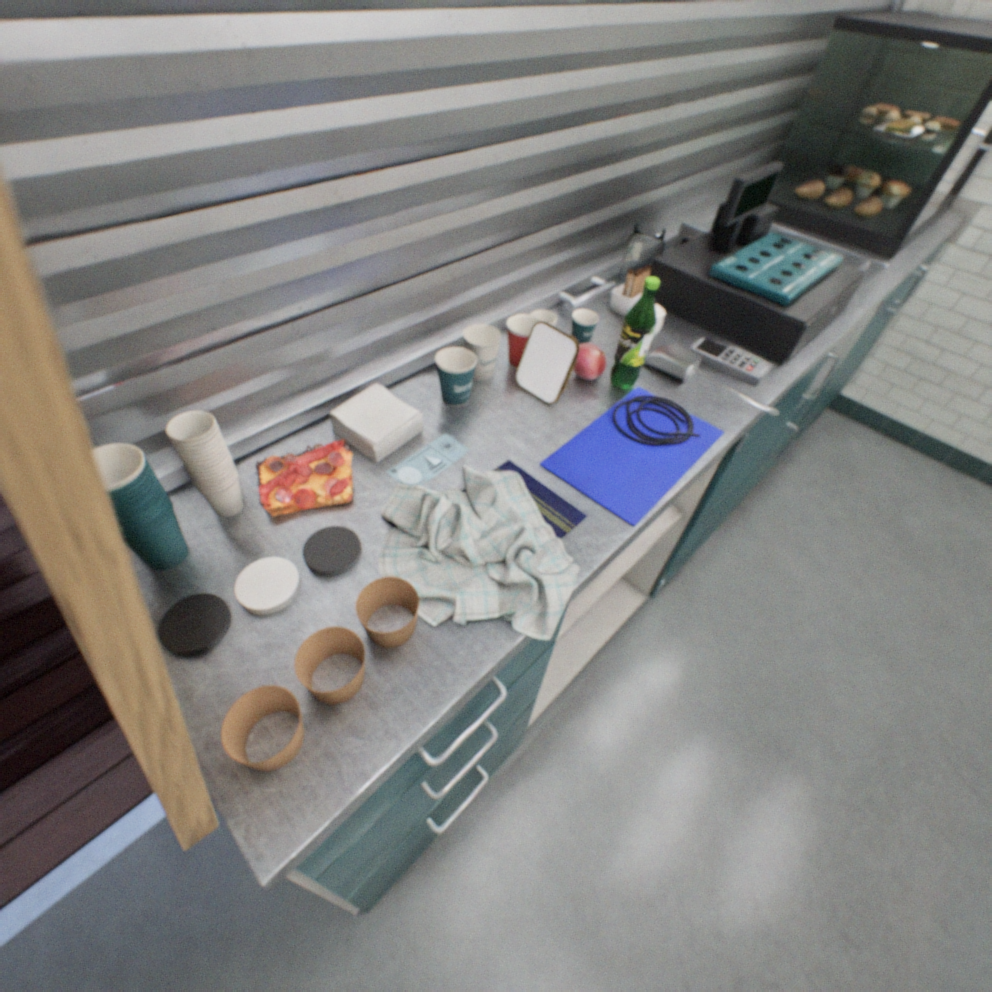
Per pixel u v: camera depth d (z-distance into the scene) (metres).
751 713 1.620
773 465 2.222
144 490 0.639
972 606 1.944
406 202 0.884
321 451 0.877
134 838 1.305
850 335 1.603
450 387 0.995
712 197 1.688
